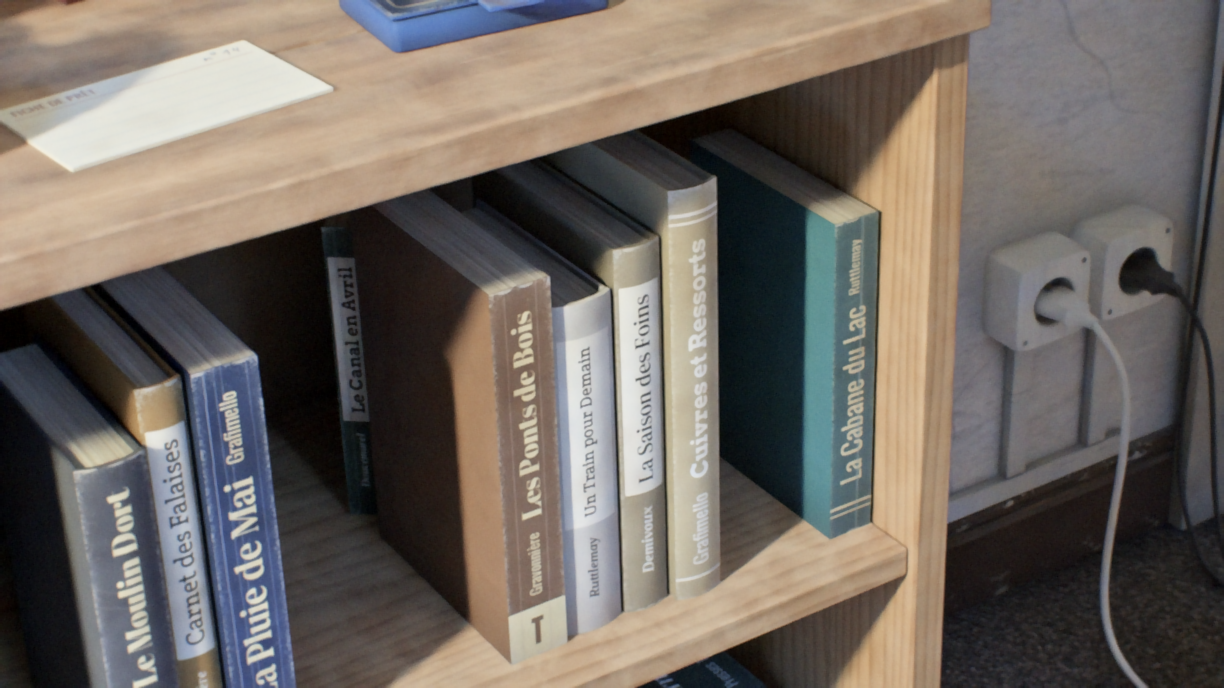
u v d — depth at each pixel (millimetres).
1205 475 1973
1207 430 1950
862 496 1286
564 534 1185
